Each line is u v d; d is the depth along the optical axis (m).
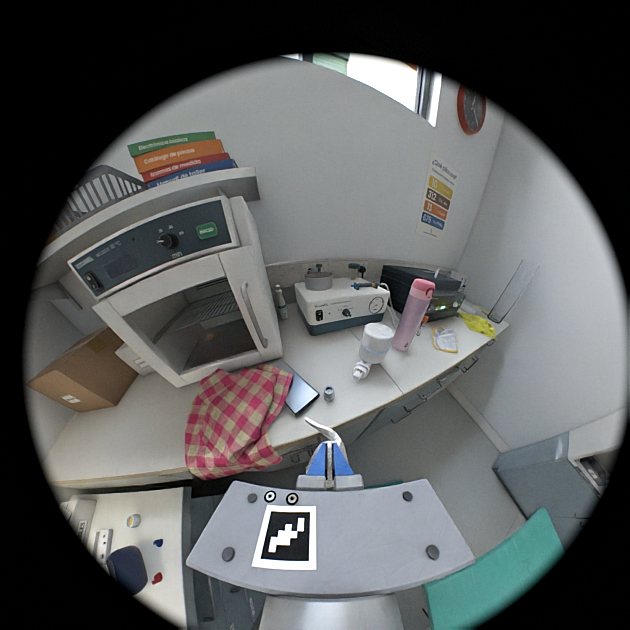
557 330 0.335
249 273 0.192
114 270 0.084
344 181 0.333
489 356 0.789
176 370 0.248
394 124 0.184
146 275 0.117
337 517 0.051
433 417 1.051
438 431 0.955
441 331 0.442
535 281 0.383
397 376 0.316
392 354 0.372
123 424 0.184
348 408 0.263
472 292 0.792
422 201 0.434
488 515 0.436
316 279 0.375
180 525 0.149
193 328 0.372
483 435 0.852
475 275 0.722
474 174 0.323
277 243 0.436
